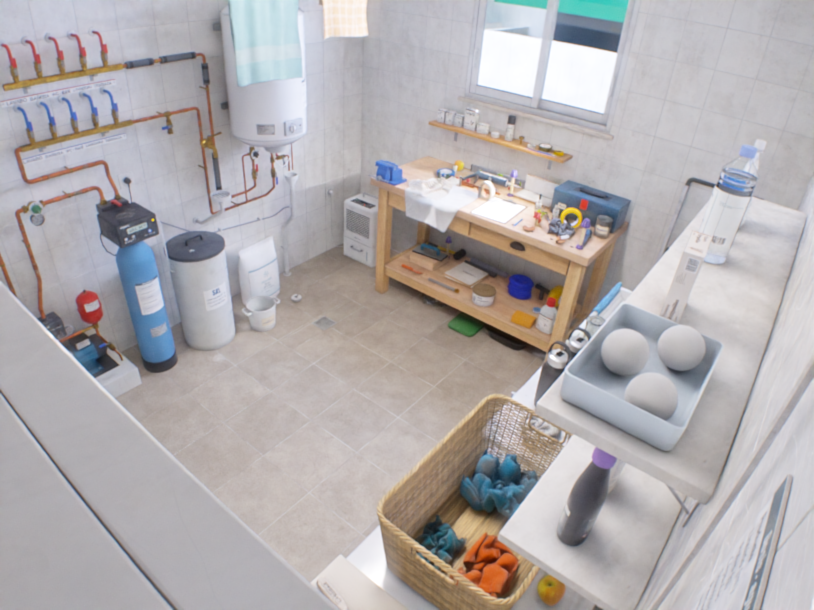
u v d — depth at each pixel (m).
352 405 3.049
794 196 2.570
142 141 2.868
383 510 1.287
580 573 0.886
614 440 0.708
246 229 3.712
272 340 3.478
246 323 3.608
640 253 3.223
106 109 2.642
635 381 0.717
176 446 2.725
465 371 3.344
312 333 3.563
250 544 0.093
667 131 2.834
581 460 1.089
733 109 2.585
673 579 0.502
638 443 0.706
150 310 2.926
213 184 3.350
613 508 0.996
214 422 2.877
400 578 1.361
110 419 0.114
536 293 3.664
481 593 1.093
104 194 2.819
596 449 0.837
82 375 0.124
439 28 3.421
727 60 2.508
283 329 3.579
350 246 4.277
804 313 0.621
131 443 0.109
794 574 0.225
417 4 3.442
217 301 3.199
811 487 0.267
